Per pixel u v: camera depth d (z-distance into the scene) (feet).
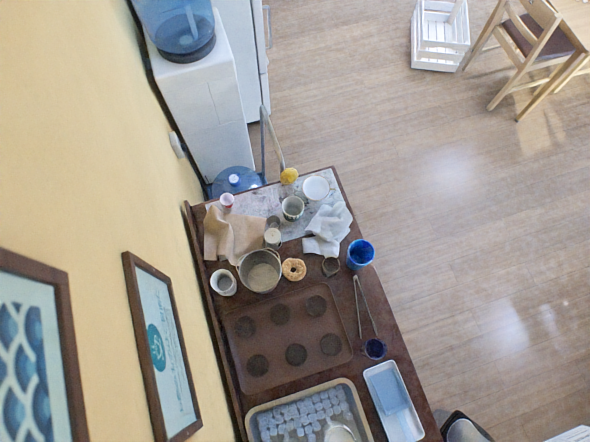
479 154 8.101
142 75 4.584
